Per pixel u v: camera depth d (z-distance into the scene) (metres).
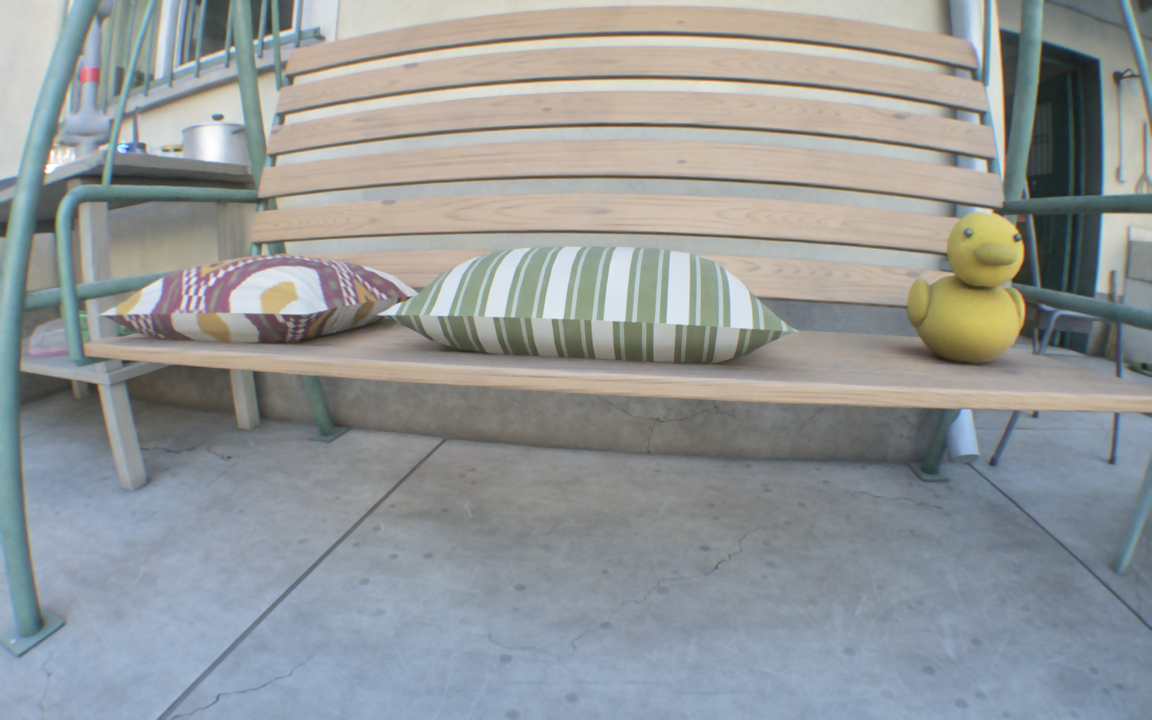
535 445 1.352
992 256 0.373
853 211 0.681
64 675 0.410
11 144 1.183
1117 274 2.409
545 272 0.441
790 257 1.124
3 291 0.446
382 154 0.789
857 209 0.680
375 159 0.790
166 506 0.878
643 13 0.737
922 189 0.665
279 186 0.819
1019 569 0.697
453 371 0.417
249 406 1.331
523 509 1.004
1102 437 1.232
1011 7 2.165
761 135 1.071
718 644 0.633
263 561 0.758
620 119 0.735
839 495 1.036
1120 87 2.103
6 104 1.116
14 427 0.463
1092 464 1.054
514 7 1.078
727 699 0.536
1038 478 1.020
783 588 0.744
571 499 1.049
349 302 0.554
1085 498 0.888
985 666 0.510
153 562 0.694
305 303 0.471
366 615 0.668
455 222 0.764
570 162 0.742
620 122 0.735
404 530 0.904
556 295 0.426
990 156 0.648
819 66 0.694
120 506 0.843
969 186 0.653
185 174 0.957
